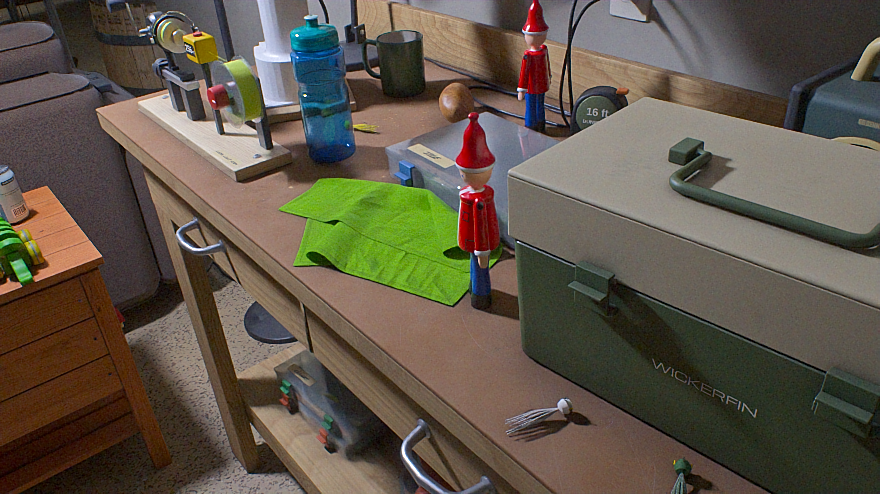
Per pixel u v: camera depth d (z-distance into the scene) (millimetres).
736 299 458
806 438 466
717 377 497
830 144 561
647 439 562
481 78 1304
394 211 896
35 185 1853
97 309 1483
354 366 813
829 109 693
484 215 651
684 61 1013
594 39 1125
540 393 613
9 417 1457
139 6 2968
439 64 1375
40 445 1676
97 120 1896
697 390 516
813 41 863
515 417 578
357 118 1178
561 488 528
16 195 1551
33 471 1610
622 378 569
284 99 1201
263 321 2178
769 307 443
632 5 1040
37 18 5992
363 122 1119
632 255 505
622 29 1076
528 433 575
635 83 1049
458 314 714
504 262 787
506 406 602
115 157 1970
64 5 6359
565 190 526
